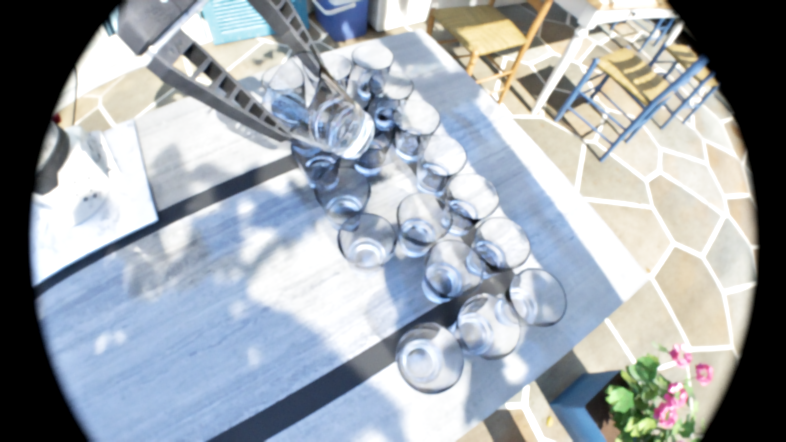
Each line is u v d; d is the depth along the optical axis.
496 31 1.484
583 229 0.598
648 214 1.678
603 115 1.995
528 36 1.469
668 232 1.648
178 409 0.404
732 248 1.664
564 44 2.319
